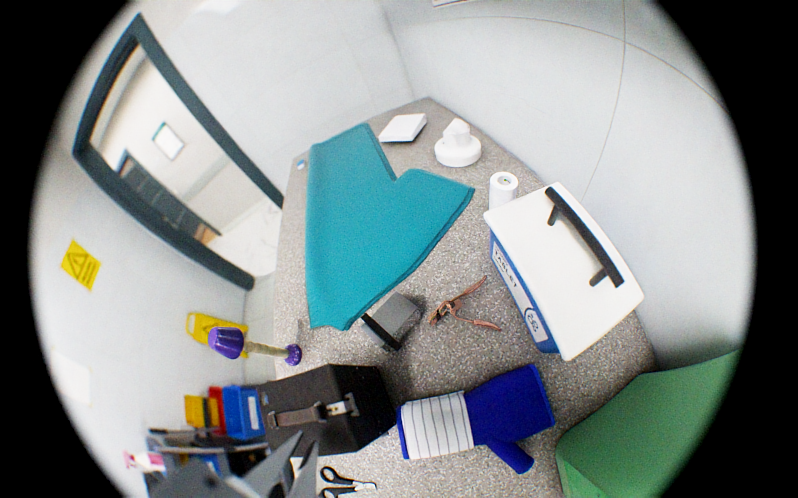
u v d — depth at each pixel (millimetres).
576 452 96
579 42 102
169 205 2354
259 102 700
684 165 56
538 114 263
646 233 142
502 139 417
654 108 65
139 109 818
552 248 192
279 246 495
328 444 140
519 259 200
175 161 1544
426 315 299
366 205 446
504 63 256
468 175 412
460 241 342
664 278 117
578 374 180
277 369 323
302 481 78
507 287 272
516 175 373
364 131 656
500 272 280
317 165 605
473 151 406
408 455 166
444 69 468
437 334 280
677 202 81
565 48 128
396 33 574
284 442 147
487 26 218
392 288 337
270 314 1553
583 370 180
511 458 137
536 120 276
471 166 424
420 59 560
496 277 292
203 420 653
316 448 120
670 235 101
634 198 148
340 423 150
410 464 191
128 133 893
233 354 205
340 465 208
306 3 408
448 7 252
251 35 439
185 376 832
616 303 135
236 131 759
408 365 269
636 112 92
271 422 154
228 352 200
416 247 353
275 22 434
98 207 436
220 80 534
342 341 318
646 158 108
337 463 210
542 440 154
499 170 394
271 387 186
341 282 365
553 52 150
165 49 252
